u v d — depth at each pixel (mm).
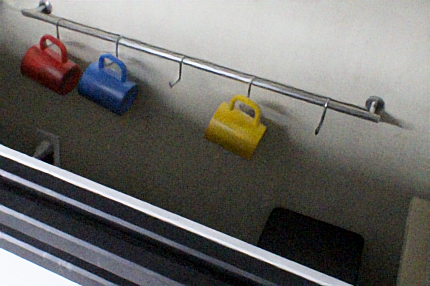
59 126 1277
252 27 934
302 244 969
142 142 1190
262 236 975
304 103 969
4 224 244
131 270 211
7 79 1267
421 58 842
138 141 1193
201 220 1240
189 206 1233
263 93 994
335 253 960
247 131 924
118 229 231
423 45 830
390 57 861
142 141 1188
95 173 1311
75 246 218
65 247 222
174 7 979
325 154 1006
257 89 995
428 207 912
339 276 916
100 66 1009
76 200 236
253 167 1095
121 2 1021
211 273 218
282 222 1012
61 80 1034
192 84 1051
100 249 214
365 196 1018
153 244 226
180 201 1237
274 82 972
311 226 1012
